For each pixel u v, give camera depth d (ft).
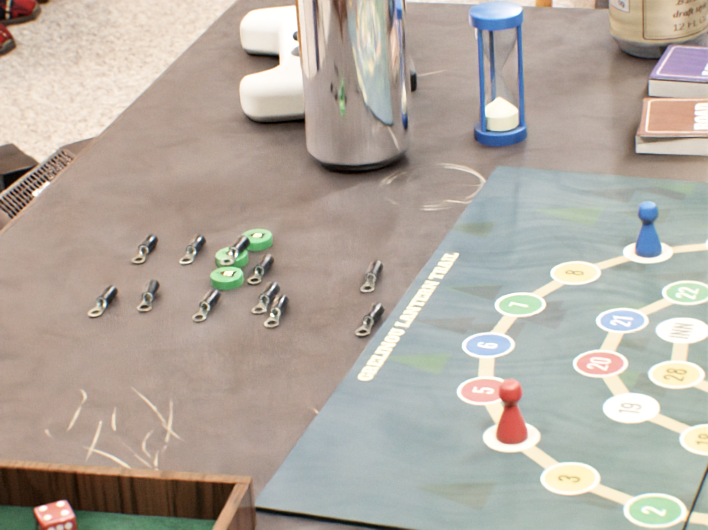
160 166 4.298
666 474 3.117
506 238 3.867
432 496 3.107
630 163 4.153
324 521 3.084
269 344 3.583
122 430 3.358
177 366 3.535
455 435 3.257
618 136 4.277
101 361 3.569
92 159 4.354
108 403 3.439
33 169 8.986
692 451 3.169
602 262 3.753
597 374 3.397
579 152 4.218
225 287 3.777
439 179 4.146
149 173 4.270
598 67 4.624
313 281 3.785
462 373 3.429
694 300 3.601
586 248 3.808
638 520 3.014
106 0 12.824
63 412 3.423
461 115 4.432
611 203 3.971
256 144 4.367
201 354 3.567
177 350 3.586
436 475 3.158
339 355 3.532
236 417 3.371
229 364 3.529
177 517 3.091
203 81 4.710
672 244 3.799
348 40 4.066
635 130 4.298
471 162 4.210
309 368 3.499
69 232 4.042
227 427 3.345
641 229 3.757
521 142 4.283
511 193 4.042
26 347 3.633
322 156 4.194
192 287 3.796
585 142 4.261
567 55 4.702
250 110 4.449
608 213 3.933
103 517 3.102
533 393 3.356
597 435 3.229
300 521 3.088
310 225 3.997
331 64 4.094
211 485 3.054
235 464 3.243
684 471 3.121
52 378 3.528
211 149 4.359
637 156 4.181
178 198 4.150
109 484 3.094
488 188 4.070
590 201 3.985
